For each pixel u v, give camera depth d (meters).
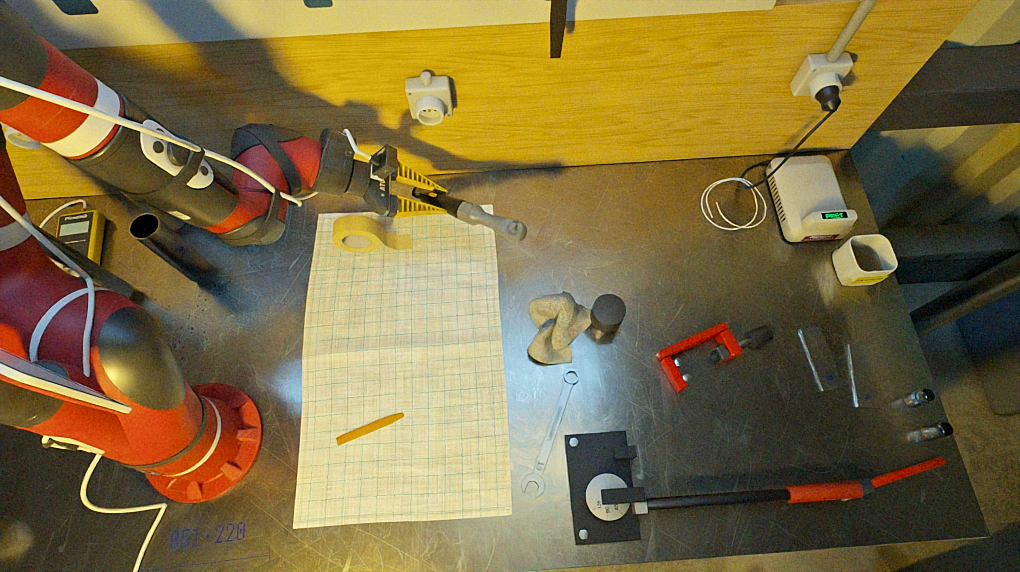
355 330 1.104
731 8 0.866
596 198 1.220
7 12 0.511
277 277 1.153
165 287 1.146
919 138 1.526
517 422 1.034
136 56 0.898
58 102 0.487
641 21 0.901
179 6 0.799
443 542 0.956
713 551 0.947
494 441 1.020
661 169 1.248
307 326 1.109
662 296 1.129
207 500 0.983
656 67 0.995
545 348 1.063
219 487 0.984
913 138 1.458
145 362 0.736
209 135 1.079
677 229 1.188
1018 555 1.748
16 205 0.715
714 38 0.943
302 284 1.146
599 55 0.960
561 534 0.959
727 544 0.951
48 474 1.005
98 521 0.974
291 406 1.049
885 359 1.074
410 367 1.075
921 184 1.673
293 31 0.851
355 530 0.965
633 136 1.169
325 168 0.923
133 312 0.752
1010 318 1.814
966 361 1.991
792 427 1.026
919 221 1.895
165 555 0.952
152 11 0.804
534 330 1.103
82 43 0.845
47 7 0.787
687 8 0.860
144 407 0.753
